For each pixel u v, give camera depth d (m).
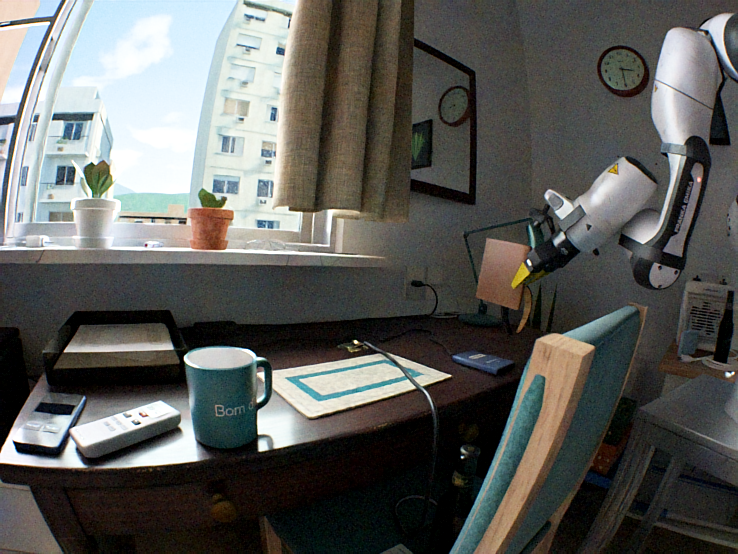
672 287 1.083
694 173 0.309
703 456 0.291
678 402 0.434
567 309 1.535
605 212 0.459
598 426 0.366
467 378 0.615
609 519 0.435
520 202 1.630
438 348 0.818
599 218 0.468
